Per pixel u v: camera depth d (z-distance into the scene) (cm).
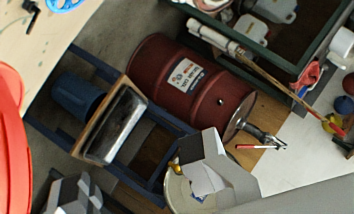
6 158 29.4
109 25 170.4
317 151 247.9
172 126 236.7
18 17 38.6
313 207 10.6
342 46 211.3
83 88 159.6
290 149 247.9
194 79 206.0
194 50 247.5
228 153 176.4
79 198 14.3
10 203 29.9
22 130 33.2
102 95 171.6
